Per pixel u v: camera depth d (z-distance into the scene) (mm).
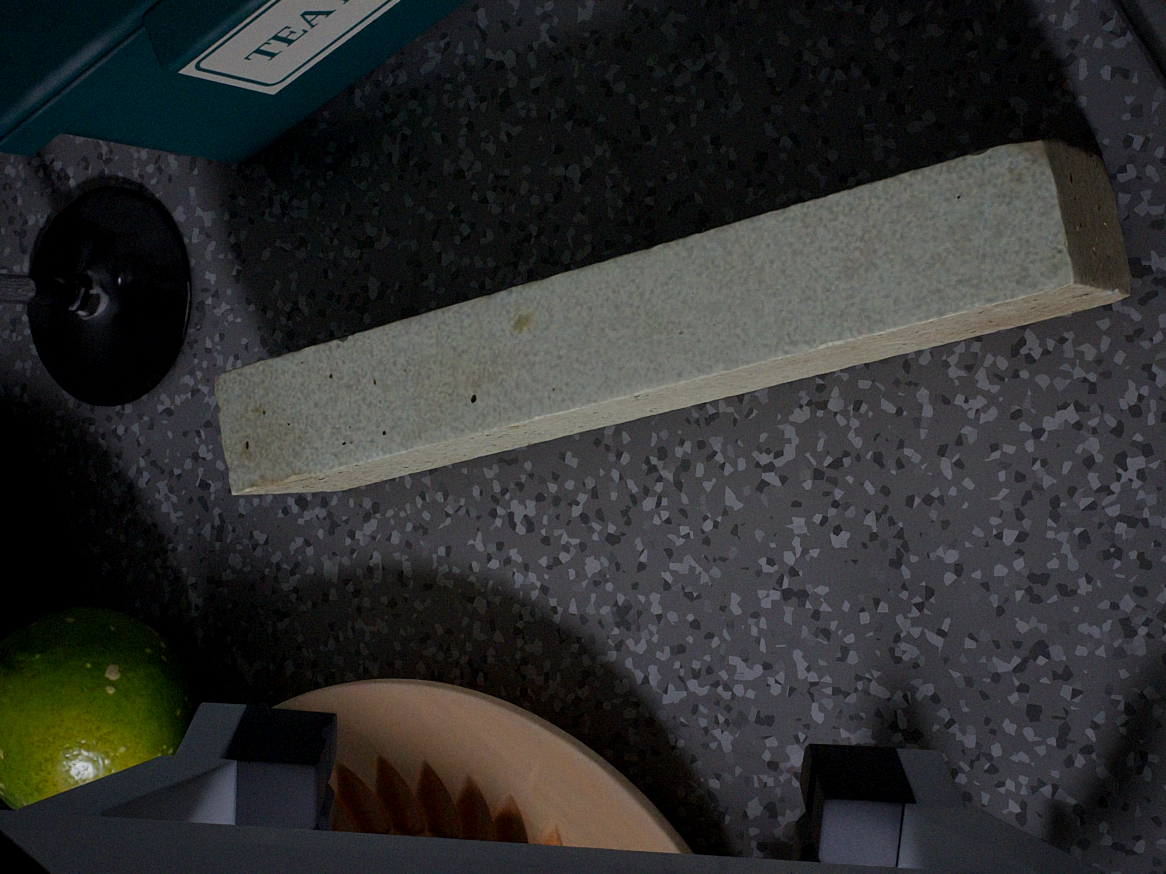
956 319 366
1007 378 397
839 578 416
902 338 380
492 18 459
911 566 408
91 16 408
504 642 459
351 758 457
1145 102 382
